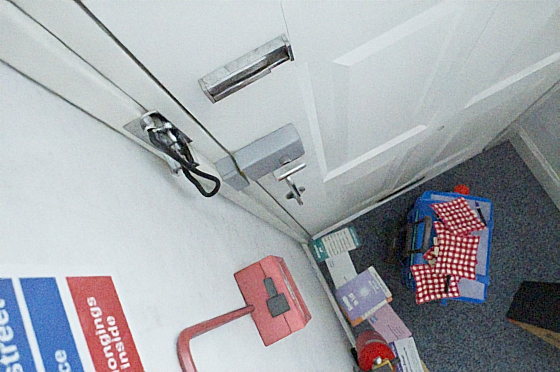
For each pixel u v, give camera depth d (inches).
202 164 18.09
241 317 15.48
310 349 25.97
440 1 17.01
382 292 66.66
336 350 38.85
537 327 52.61
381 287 66.86
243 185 21.80
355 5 13.64
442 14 17.72
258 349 15.48
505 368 61.57
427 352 63.73
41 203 7.42
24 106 8.51
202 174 15.34
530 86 41.66
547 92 48.06
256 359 14.65
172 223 13.47
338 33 14.72
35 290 6.11
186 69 12.48
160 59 11.53
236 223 23.75
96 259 8.20
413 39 18.55
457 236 49.41
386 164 42.76
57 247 7.22
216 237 17.90
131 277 9.16
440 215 52.06
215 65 12.99
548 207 65.89
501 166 68.52
